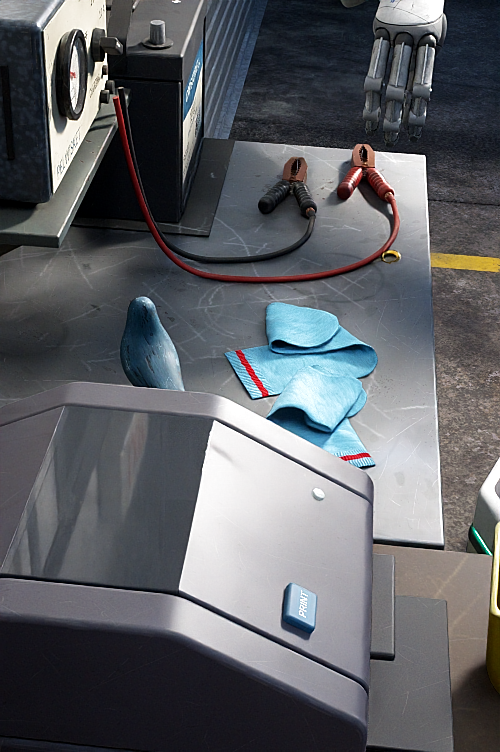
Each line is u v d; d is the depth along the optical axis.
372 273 1.299
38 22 0.930
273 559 0.644
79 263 1.292
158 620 0.573
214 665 0.576
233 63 3.989
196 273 1.268
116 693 0.594
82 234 1.347
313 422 1.051
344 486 0.729
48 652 0.582
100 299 1.232
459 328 2.838
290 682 0.585
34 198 1.007
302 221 1.393
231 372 1.132
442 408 2.568
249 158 1.532
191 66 1.365
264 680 0.579
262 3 4.750
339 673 0.611
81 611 0.576
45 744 0.625
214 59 3.425
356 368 1.140
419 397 1.110
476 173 3.558
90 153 1.122
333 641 0.622
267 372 1.130
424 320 1.223
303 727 0.595
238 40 4.120
